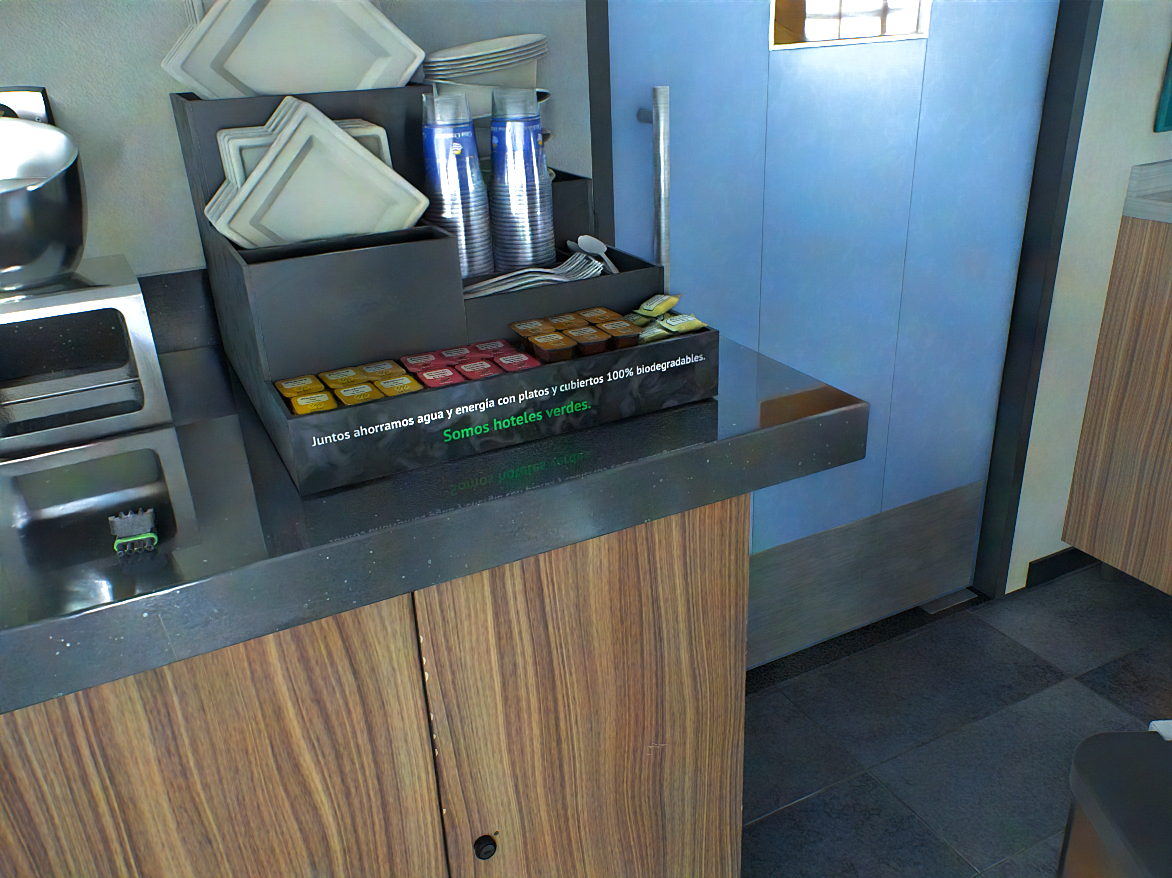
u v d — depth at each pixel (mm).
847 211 1760
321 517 813
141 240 1195
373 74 1084
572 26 1345
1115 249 2053
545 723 1068
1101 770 674
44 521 828
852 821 1702
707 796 1241
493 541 842
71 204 942
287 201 961
